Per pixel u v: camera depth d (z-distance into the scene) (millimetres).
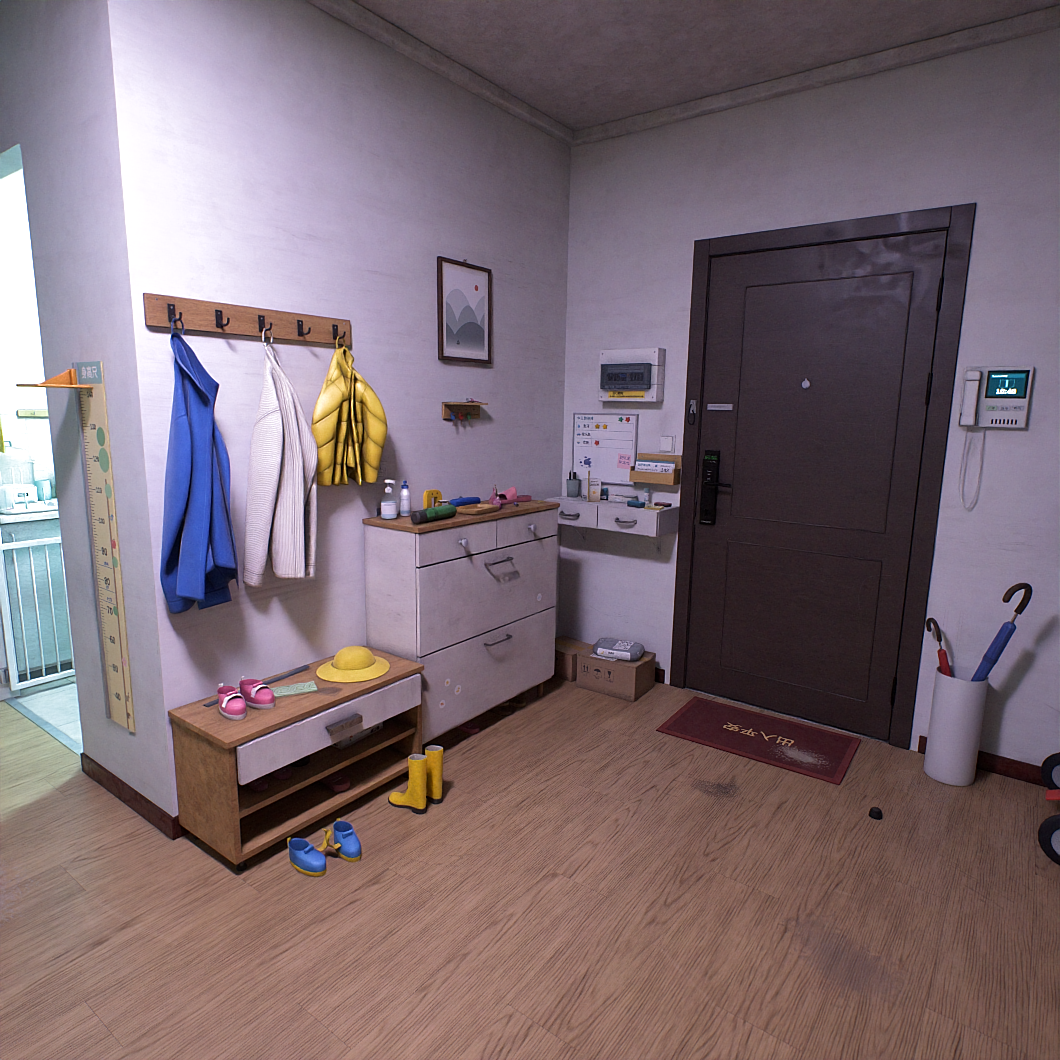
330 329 2460
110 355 2067
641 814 2413
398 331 2734
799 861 2175
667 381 3343
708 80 2861
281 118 2237
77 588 2452
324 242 2419
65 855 2145
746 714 3202
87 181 2010
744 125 2978
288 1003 1630
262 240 2235
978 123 2499
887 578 2876
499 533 2895
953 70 2522
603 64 2743
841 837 2302
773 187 2941
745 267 3054
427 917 1911
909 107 2616
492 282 3141
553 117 3253
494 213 3097
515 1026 1580
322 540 2563
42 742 2846
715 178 3081
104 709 2450
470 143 2926
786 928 1893
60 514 2456
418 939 1832
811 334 2928
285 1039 1538
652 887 2046
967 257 2560
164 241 1997
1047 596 2560
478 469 3217
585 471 3674
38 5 2048
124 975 1701
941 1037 1570
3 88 2271
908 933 1882
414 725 2606
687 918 1924
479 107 2943
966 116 2517
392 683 2456
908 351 2723
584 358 3601
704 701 3337
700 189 3127
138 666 2235
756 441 3125
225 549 2069
